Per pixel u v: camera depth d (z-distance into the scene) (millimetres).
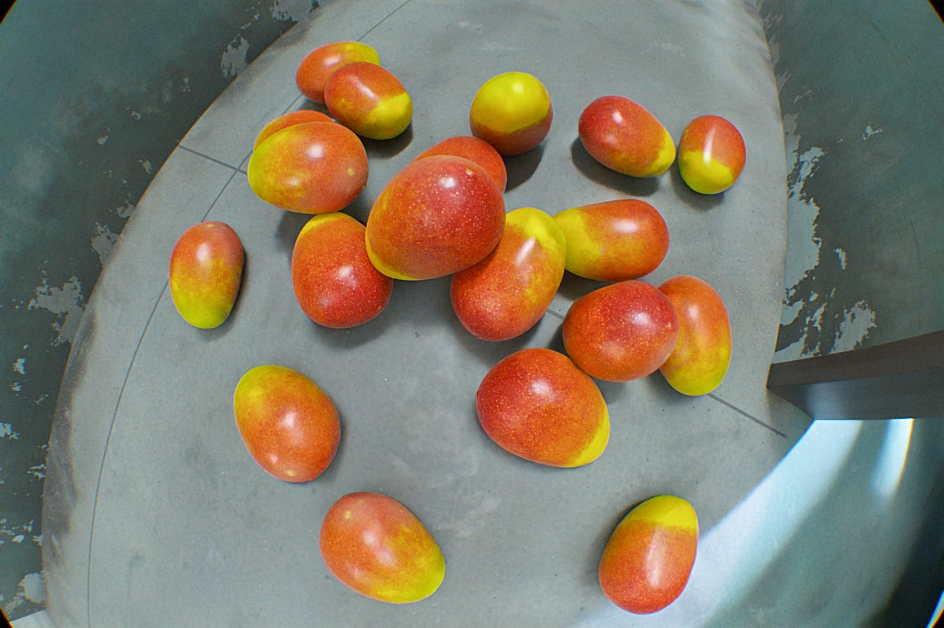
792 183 394
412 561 238
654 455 321
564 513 309
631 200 297
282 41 474
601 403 267
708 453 320
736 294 362
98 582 244
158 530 285
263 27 429
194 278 286
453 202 212
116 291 359
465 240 228
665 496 274
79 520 269
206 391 332
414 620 279
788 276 362
